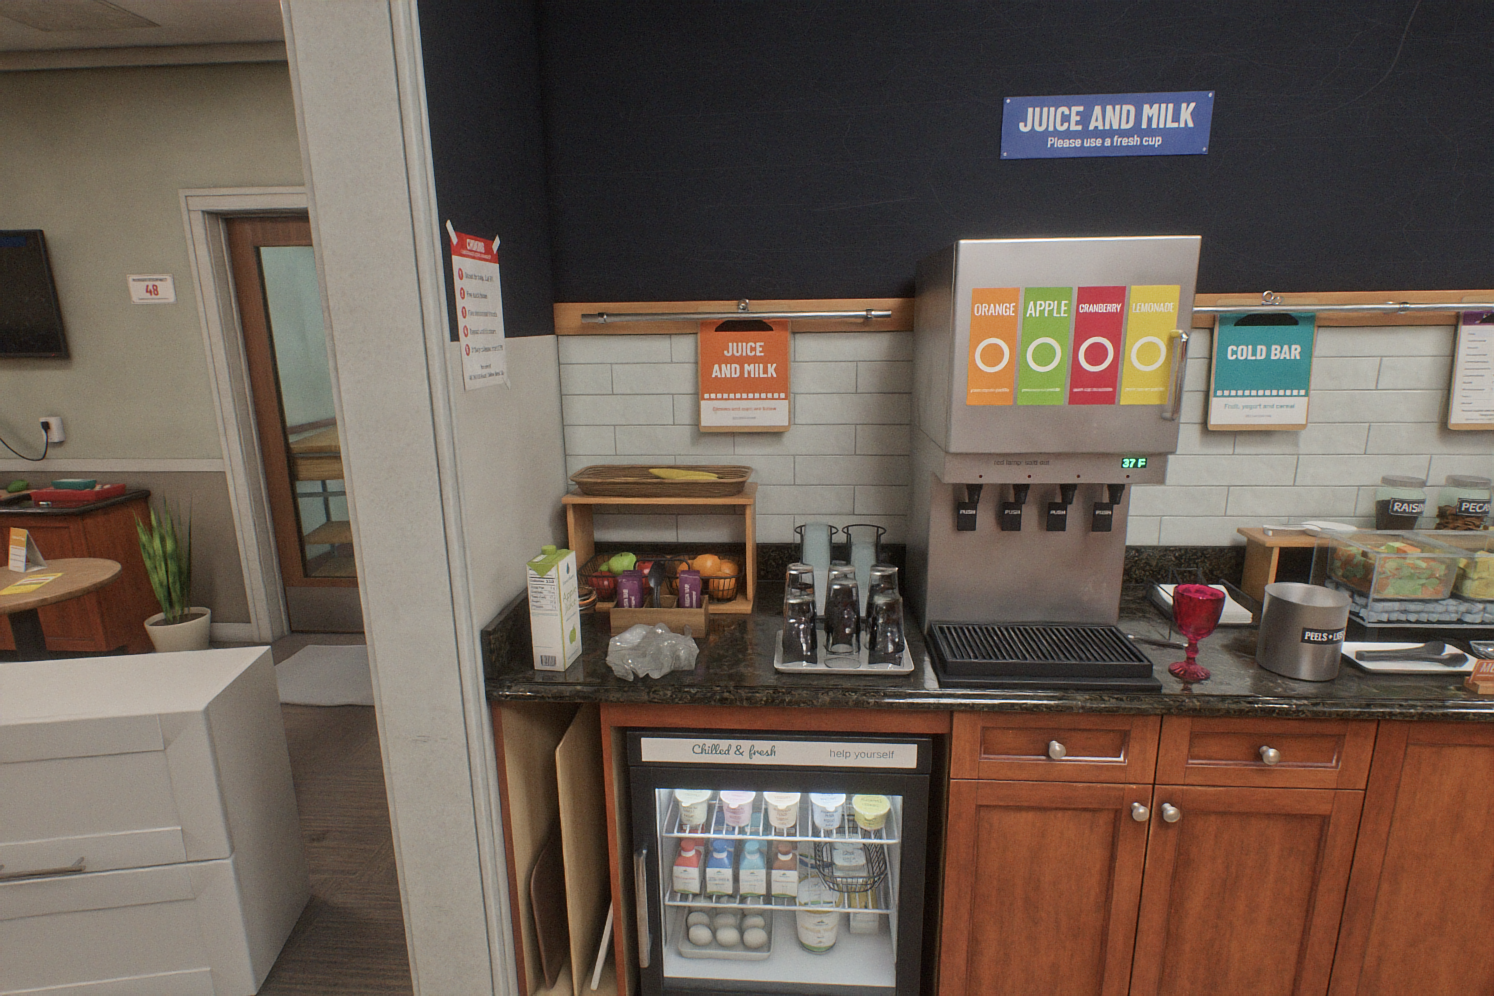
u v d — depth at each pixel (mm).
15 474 3913
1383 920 1523
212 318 3646
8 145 3540
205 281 3608
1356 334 1844
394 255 1249
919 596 1752
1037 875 1551
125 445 3838
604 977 1802
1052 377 1370
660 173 1872
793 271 1904
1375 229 1796
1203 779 1472
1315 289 1834
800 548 1849
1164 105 1764
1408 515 1791
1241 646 1629
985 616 1661
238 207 3516
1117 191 1814
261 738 1992
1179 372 1312
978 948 1599
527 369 1764
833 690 1471
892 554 2030
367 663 3743
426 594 1382
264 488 3927
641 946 1602
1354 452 1906
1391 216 1788
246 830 1897
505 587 1638
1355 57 1720
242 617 4013
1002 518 1569
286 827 2105
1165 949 1570
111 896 1795
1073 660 1476
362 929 2111
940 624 1657
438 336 1301
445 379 1327
